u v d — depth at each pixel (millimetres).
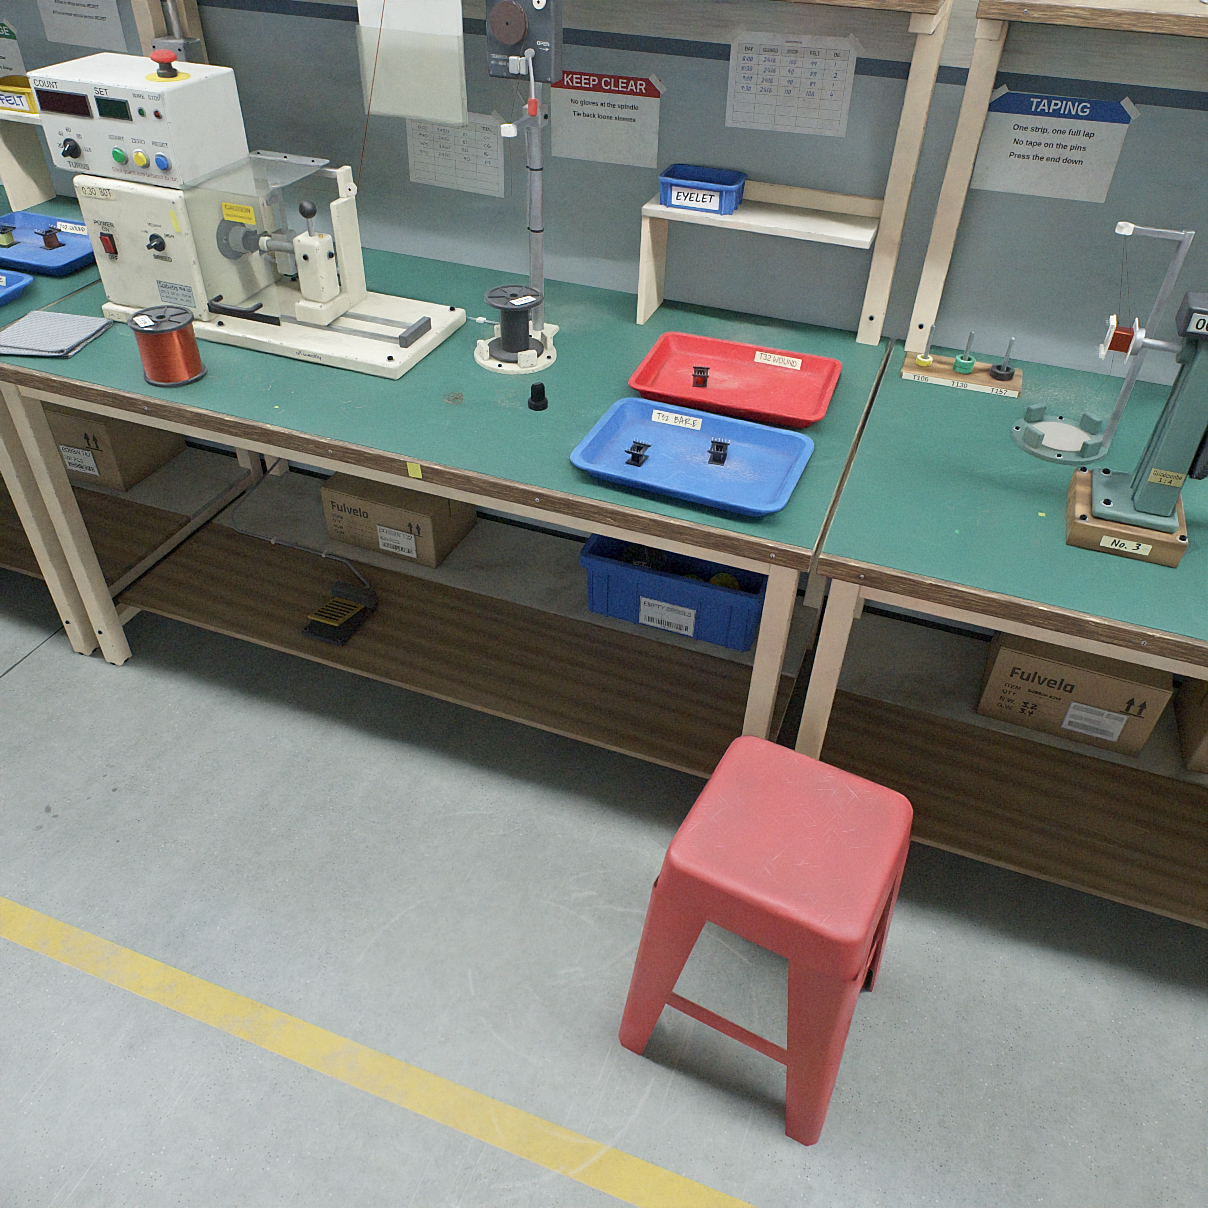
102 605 2115
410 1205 1390
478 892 1785
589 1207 1394
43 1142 1442
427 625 2154
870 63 1625
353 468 1610
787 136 1735
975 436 1582
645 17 1705
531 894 1784
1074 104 1558
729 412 1610
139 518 2436
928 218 1731
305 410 1593
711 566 2261
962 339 1831
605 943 1712
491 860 1838
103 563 2294
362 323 1787
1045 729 1942
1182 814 1802
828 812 1362
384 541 2311
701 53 1706
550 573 2306
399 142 1999
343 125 2021
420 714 2121
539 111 1581
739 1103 1509
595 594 2165
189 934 1706
